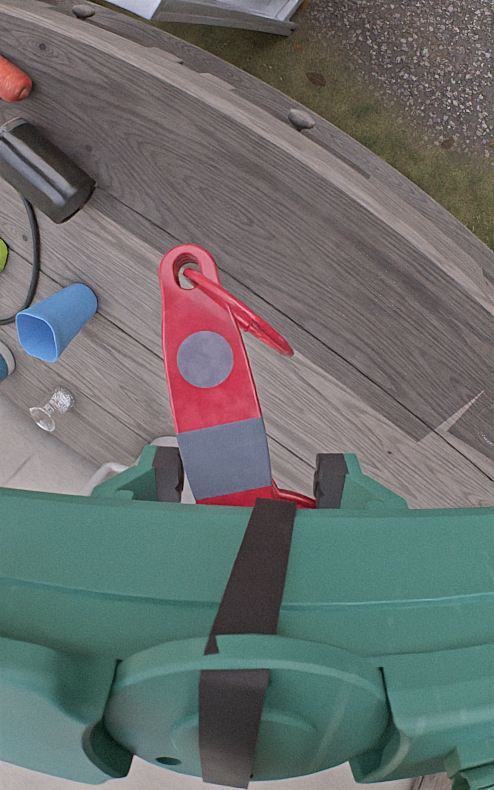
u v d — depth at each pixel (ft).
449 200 3.665
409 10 2.745
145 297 1.921
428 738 0.243
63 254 1.944
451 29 2.713
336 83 3.409
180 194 1.583
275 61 3.458
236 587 0.312
